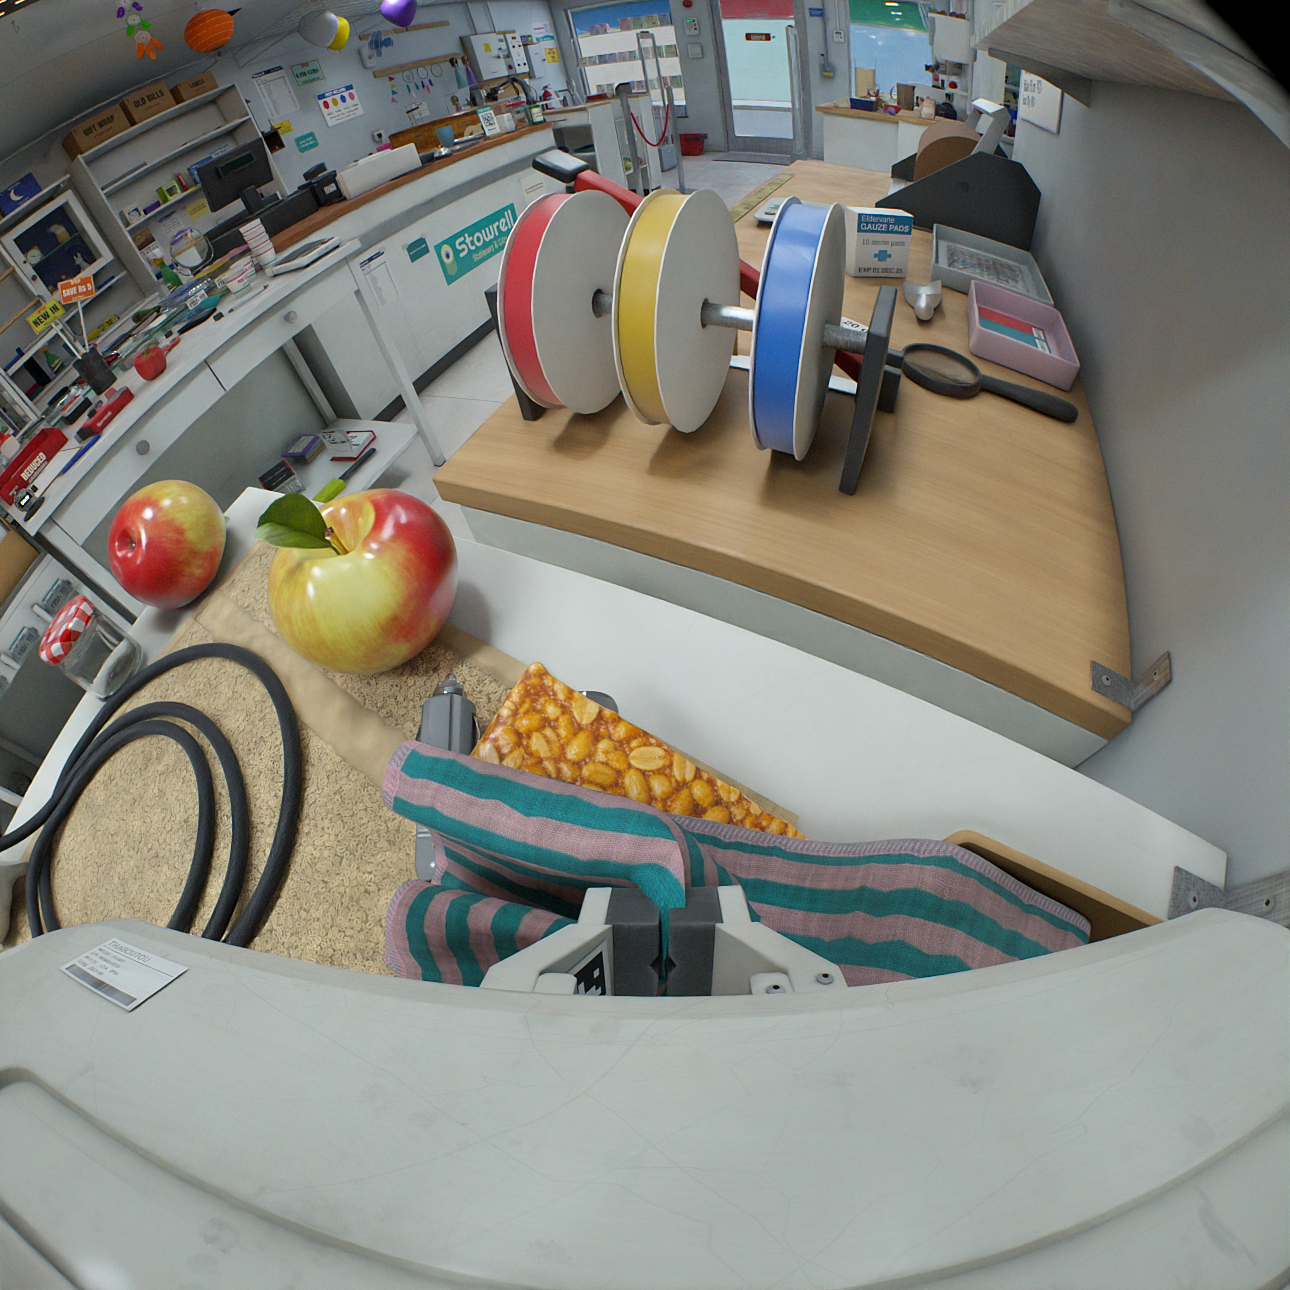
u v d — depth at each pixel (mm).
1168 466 199
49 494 829
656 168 3115
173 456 1496
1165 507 204
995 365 379
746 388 413
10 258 1357
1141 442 235
